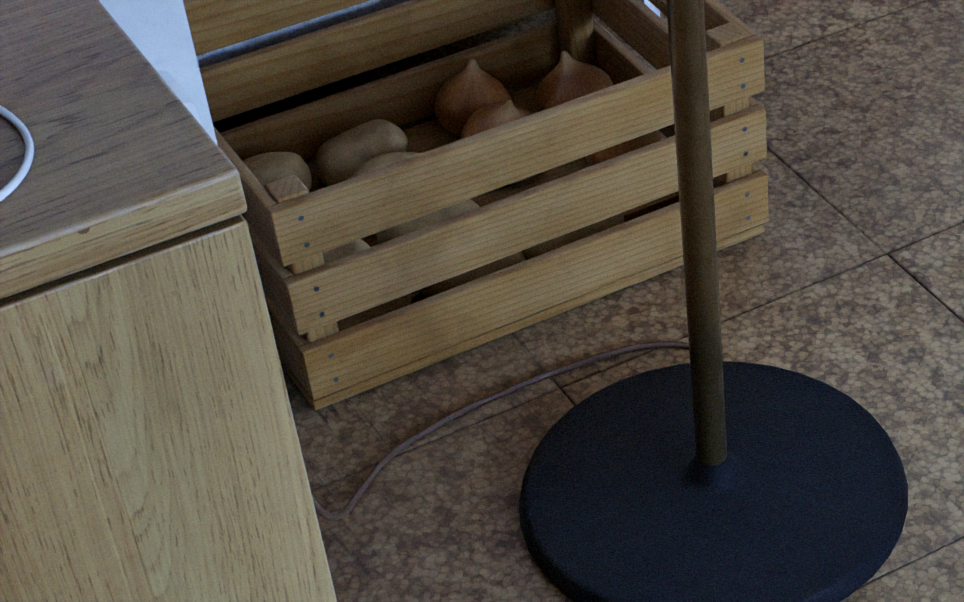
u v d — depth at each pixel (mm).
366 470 1595
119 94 1011
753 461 1563
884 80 1958
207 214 973
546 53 1916
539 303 1691
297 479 1096
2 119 997
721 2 2052
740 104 1697
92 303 967
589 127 1614
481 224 1611
